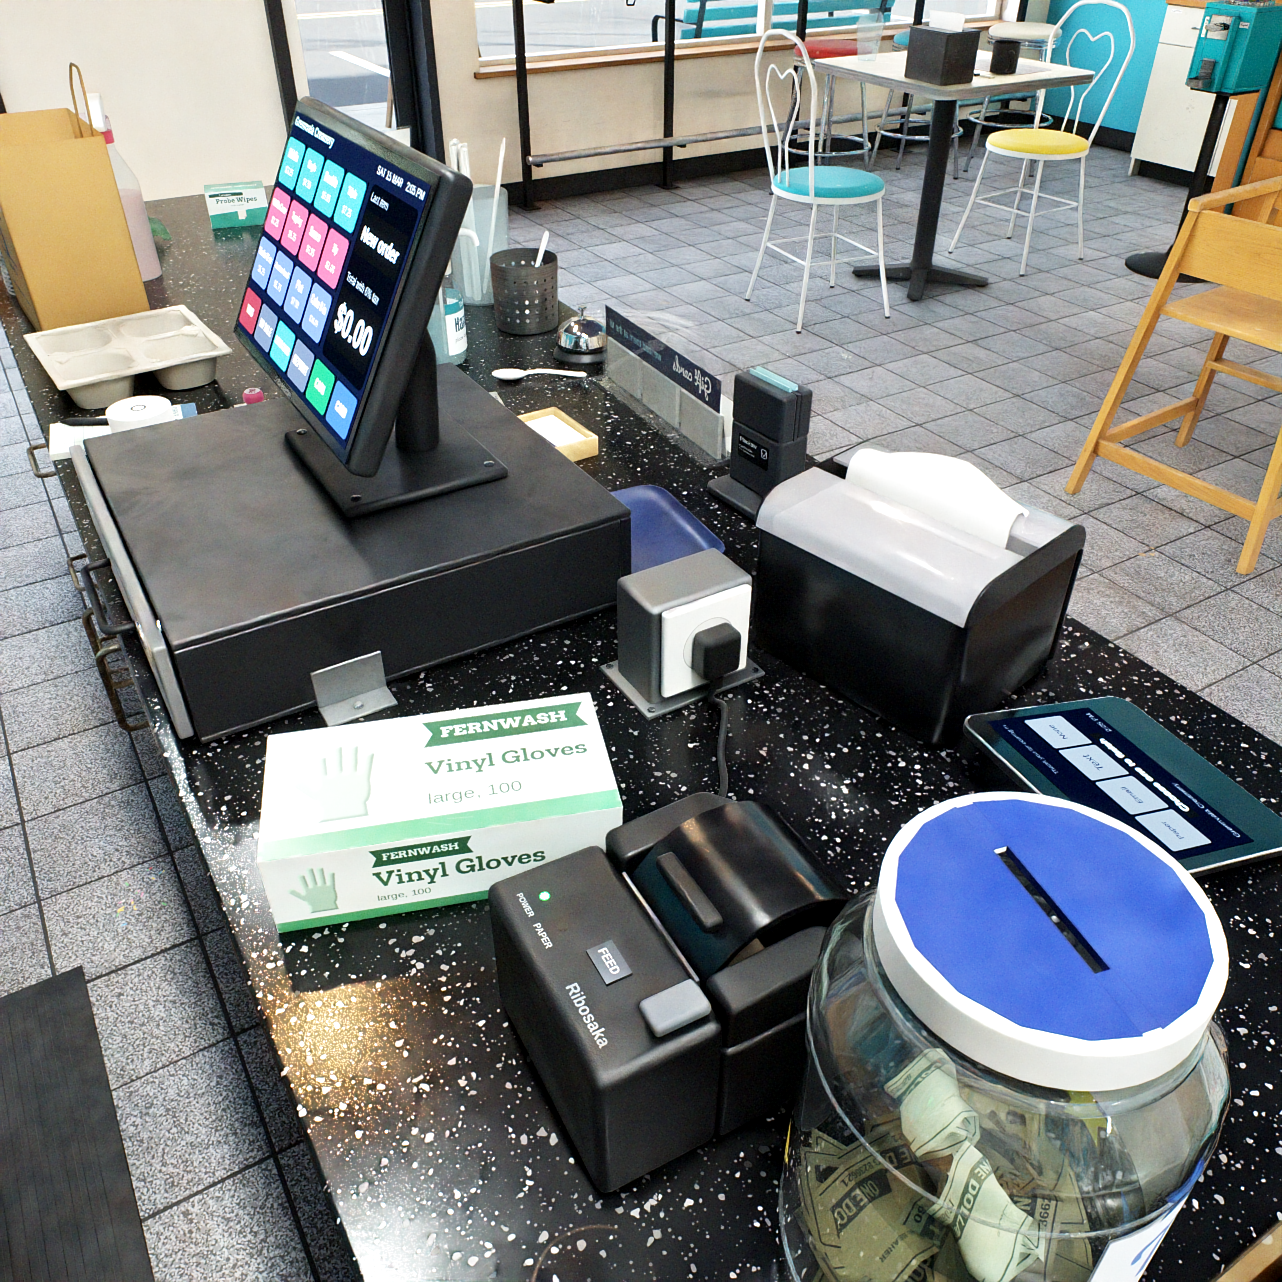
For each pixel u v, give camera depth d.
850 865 0.776
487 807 0.724
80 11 2.089
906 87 3.567
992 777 0.830
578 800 0.729
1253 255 2.353
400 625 0.915
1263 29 3.807
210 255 1.936
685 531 1.150
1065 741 0.828
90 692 2.180
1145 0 5.737
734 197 5.282
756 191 5.369
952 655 0.821
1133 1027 0.363
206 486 1.016
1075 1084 0.366
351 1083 0.639
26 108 2.122
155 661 0.820
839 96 5.798
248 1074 1.504
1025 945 0.390
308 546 0.929
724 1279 0.552
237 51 2.258
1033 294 4.133
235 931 0.728
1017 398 3.351
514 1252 0.562
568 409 1.406
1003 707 0.919
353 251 0.879
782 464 1.149
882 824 0.809
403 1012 0.678
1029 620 0.880
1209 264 2.436
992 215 5.023
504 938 0.608
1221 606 2.432
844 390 3.399
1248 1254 0.581
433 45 4.617
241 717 0.880
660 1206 0.581
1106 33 4.107
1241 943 0.721
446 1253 0.562
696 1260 0.559
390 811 0.721
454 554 0.919
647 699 0.916
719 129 5.528
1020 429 3.172
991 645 0.846
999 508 0.851
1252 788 0.840
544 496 1.001
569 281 4.251
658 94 5.261
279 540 0.937
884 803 0.827
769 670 0.960
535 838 0.725
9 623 2.373
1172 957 0.386
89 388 1.376
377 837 0.702
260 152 2.376
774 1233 0.570
